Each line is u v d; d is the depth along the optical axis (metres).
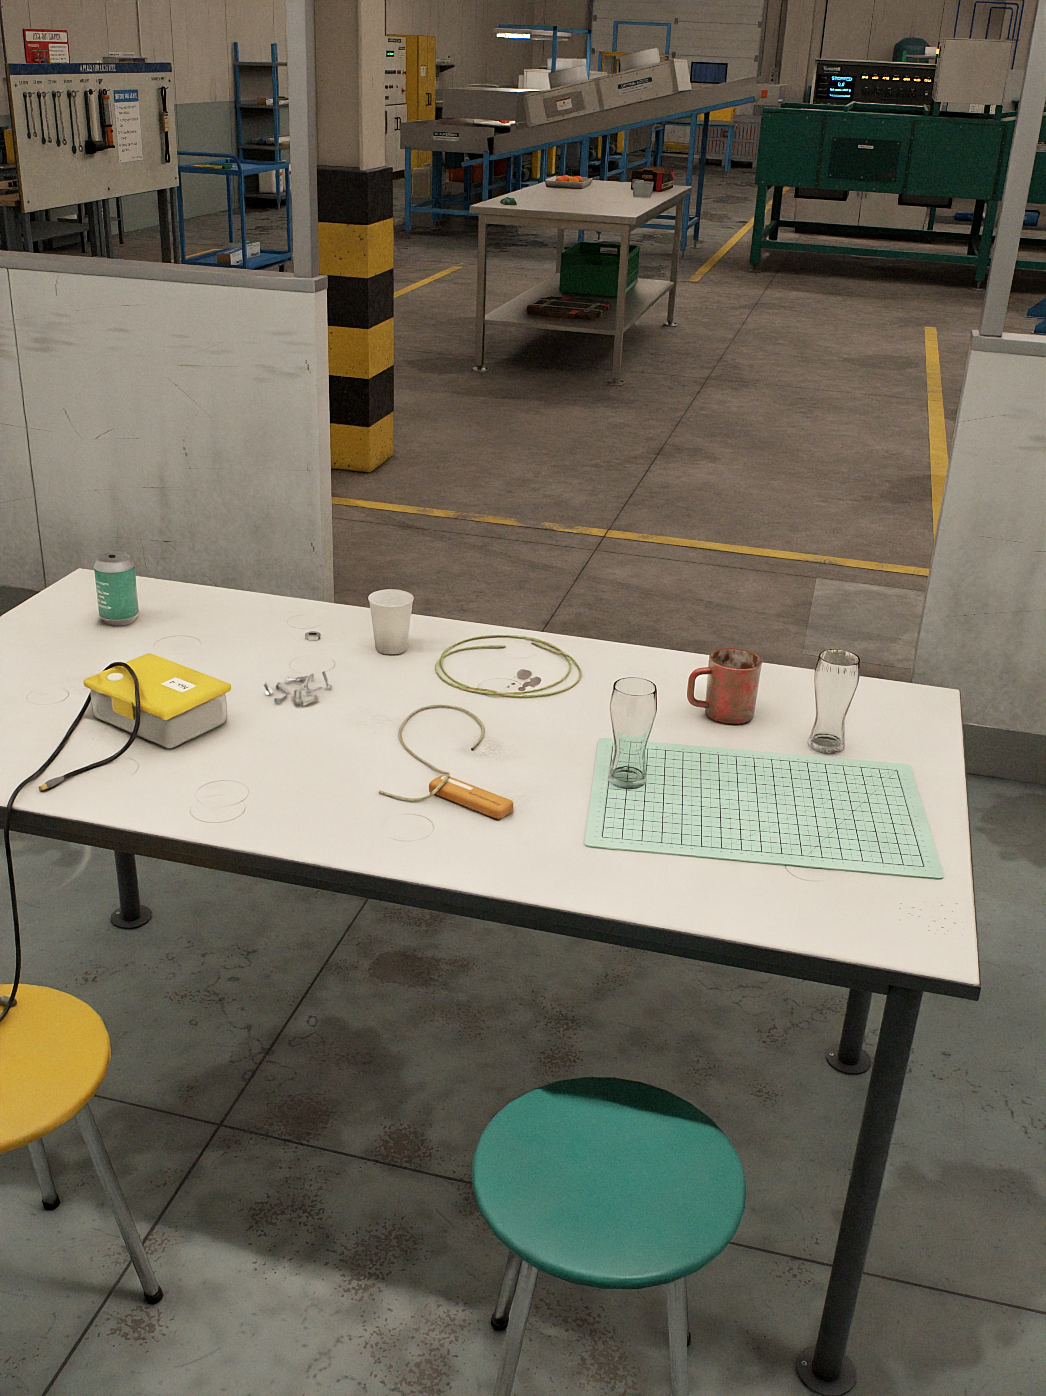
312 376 3.500
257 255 10.011
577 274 8.214
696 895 1.623
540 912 1.598
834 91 13.703
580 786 1.851
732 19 23.244
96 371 3.655
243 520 3.731
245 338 3.504
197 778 1.831
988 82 10.345
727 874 1.667
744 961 1.613
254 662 2.175
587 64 14.890
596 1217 1.537
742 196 17.493
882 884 1.659
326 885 1.729
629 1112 1.691
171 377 3.605
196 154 9.090
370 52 5.079
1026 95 2.832
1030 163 2.884
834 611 4.468
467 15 20.559
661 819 1.774
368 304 5.380
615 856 1.694
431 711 2.040
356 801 1.792
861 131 10.720
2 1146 1.607
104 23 11.407
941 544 3.263
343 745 1.932
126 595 2.265
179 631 2.276
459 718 2.023
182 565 3.843
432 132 12.088
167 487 3.749
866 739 2.011
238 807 1.767
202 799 1.781
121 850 1.794
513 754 1.927
